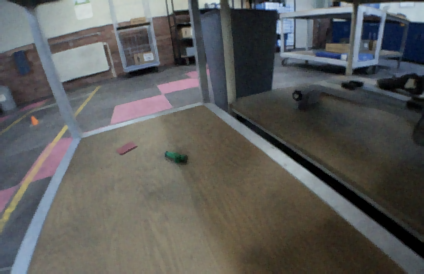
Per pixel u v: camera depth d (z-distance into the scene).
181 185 0.400
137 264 0.244
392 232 0.368
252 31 0.893
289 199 0.331
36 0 0.450
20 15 2.513
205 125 0.656
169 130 0.651
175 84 2.163
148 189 0.396
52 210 0.343
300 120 0.635
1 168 0.855
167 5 3.400
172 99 1.626
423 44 2.470
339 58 1.909
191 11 0.665
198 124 0.669
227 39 0.737
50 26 2.858
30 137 1.259
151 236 0.289
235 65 0.944
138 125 0.722
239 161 0.456
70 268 0.230
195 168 0.449
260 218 0.303
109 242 0.278
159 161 0.490
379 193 0.306
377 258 0.197
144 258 0.253
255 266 0.230
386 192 0.303
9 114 2.320
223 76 0.987
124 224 0.313
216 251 0.258
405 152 0.394
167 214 0.331
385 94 0.462
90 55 3.248
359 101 0.474
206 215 0.323
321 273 0.202
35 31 0.467
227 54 0.769
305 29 5.352
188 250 0.263
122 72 3.752
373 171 0.362
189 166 0.459
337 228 0.257
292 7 3.992
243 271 0.225
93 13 3.121
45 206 0.352
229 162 0.457
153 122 0.732
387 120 0.559
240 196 0.355
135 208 0.348
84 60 3.240
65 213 0.336
